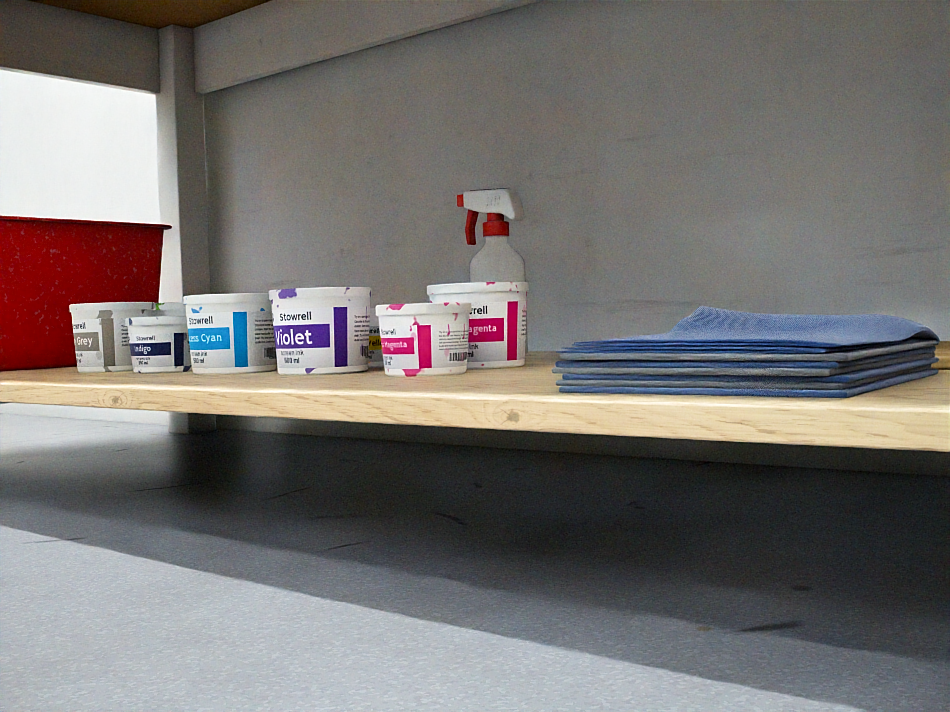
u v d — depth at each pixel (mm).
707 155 1391
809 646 619
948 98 1191
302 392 738
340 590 792
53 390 961
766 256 1345
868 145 1253
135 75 1962
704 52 1386
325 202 1871
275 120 1949
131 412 2308
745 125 1354
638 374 619
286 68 1854
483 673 594
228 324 1056
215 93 2062
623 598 743
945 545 863
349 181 1829
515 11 1582
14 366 1381
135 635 687
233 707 551
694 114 1400
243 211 2021
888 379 608
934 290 1212
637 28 1449
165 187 2009
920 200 1217
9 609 759
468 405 639
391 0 1670
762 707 526
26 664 630
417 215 1730
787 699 535
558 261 1554
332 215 1861
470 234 1328
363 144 1803
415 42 1715
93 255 1462
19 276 1377
